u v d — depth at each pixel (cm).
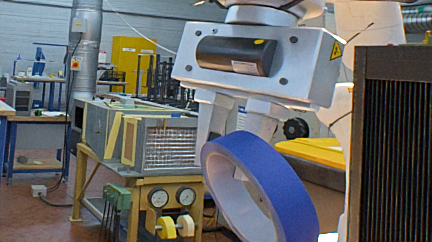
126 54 1007.8
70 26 400.9
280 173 28.4
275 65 33.4
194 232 254.3
